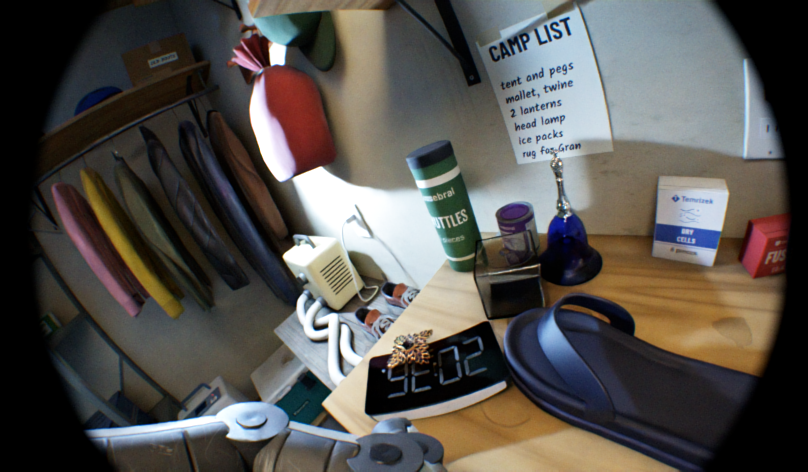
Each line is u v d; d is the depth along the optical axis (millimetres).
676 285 221
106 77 688
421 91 419
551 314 204
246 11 539
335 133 625
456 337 283
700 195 192
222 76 848
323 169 758
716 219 185
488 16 282
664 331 191
